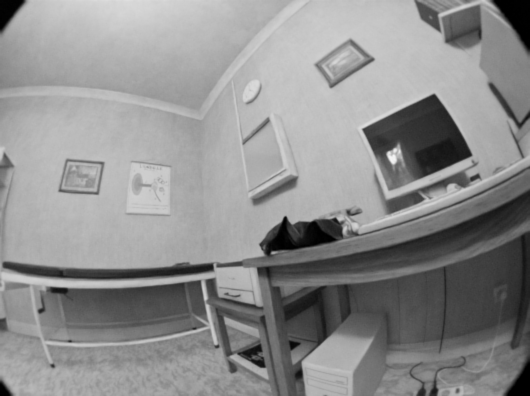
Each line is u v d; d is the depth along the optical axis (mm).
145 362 745
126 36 930
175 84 1865
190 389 548
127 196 1567
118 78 1406
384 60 587
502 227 80
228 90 1938
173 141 2138
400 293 562
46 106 862
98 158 1406
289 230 408
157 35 1098
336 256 281
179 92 2018
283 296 716
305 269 373
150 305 1370
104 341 877
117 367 579
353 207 615
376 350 389
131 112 1794
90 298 990
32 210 743
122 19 705
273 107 1278
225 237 1713
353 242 260
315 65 921
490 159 257
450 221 142
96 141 1410
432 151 366
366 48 650
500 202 75
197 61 1619
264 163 1188
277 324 415
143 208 1654
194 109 2415
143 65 1404
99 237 1252
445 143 327
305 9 963
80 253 1066
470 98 275
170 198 1904
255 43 1493
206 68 1757
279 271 433
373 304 652
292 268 402
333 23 782
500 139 192
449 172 325
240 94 1694
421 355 367
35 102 702
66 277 628
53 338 499
